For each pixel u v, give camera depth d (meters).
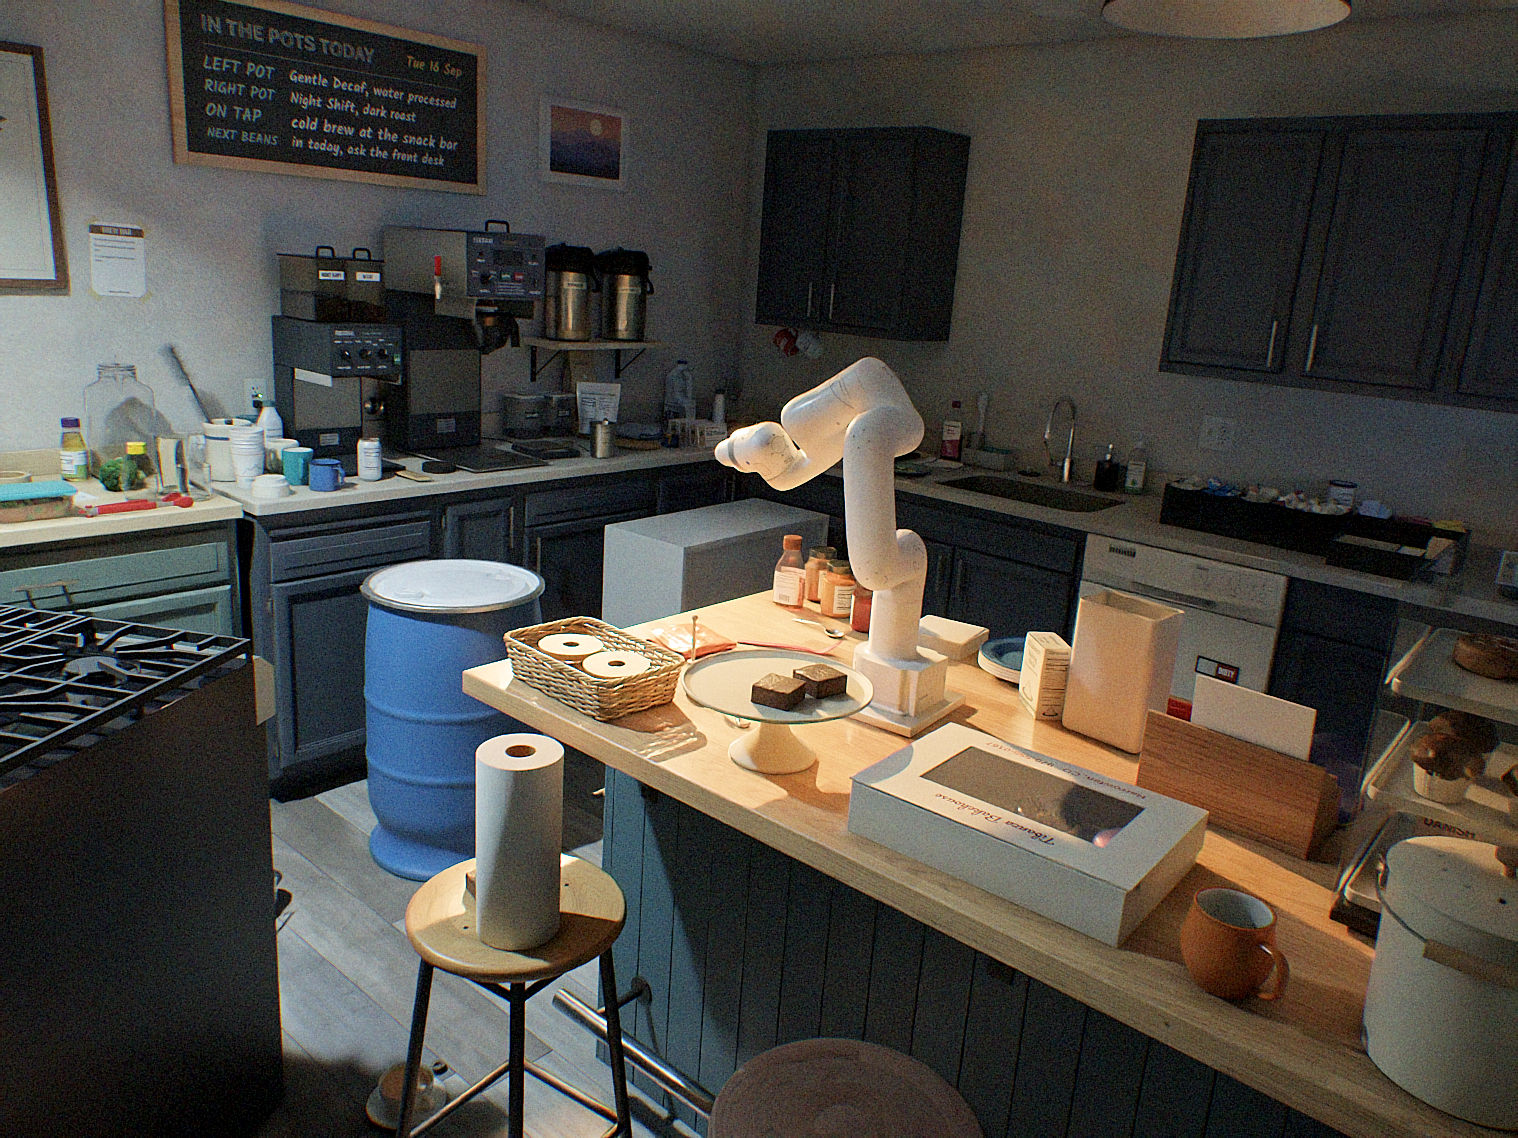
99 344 3.164
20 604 2.624
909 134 4.063
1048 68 4.001
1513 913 0.969
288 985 2.482
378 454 3.294
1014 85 4.094
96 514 2.716
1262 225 3.319
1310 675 3.131
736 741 1.656
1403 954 1.029
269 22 3.299
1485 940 0.962
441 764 2.827
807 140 4.339
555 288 4.128
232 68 3.250
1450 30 3.207
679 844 2.050
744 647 2.100
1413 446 3.427
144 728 1.646
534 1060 2.307
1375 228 3.128
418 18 3.661
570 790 3.464
